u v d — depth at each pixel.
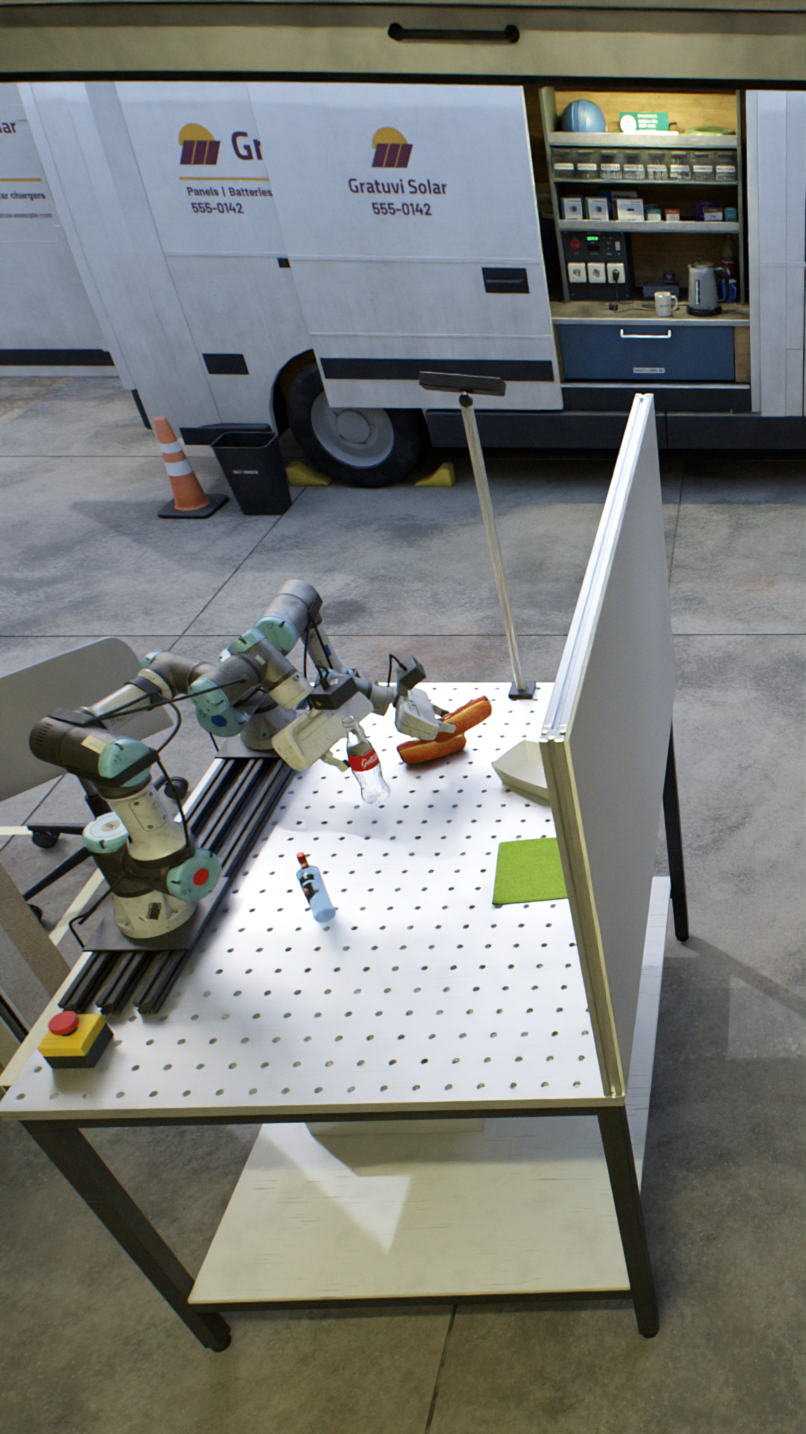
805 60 1.376
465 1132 2.313
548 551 5.056
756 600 4.714
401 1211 2.168
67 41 1.330
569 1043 1.704
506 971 1.821
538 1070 1.662
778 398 5.272
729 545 5.145
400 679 2.098
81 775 1.561
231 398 5.223
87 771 1.547
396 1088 1.632
